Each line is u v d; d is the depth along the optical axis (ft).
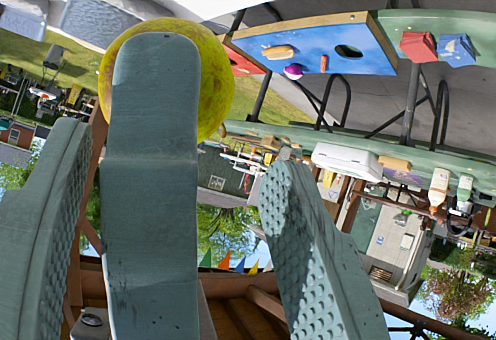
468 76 4.344
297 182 0.305
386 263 23.123
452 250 26.526
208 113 0.335
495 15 1.443
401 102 7.183
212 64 0.324
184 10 1.774
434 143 4.712
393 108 7.838
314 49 3.221
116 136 0.229
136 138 0.233
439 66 4.638
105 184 0.216
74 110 24.726
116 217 0.218
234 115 17.020
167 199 0.228
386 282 22.536
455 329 9.584
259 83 10.320
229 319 9.798
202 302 0.468
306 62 3.663
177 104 0.242
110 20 1.696
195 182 0.233
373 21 2.417
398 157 3.399
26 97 32.656
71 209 0.225
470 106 5.361
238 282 10.321
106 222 0.215
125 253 0.217
